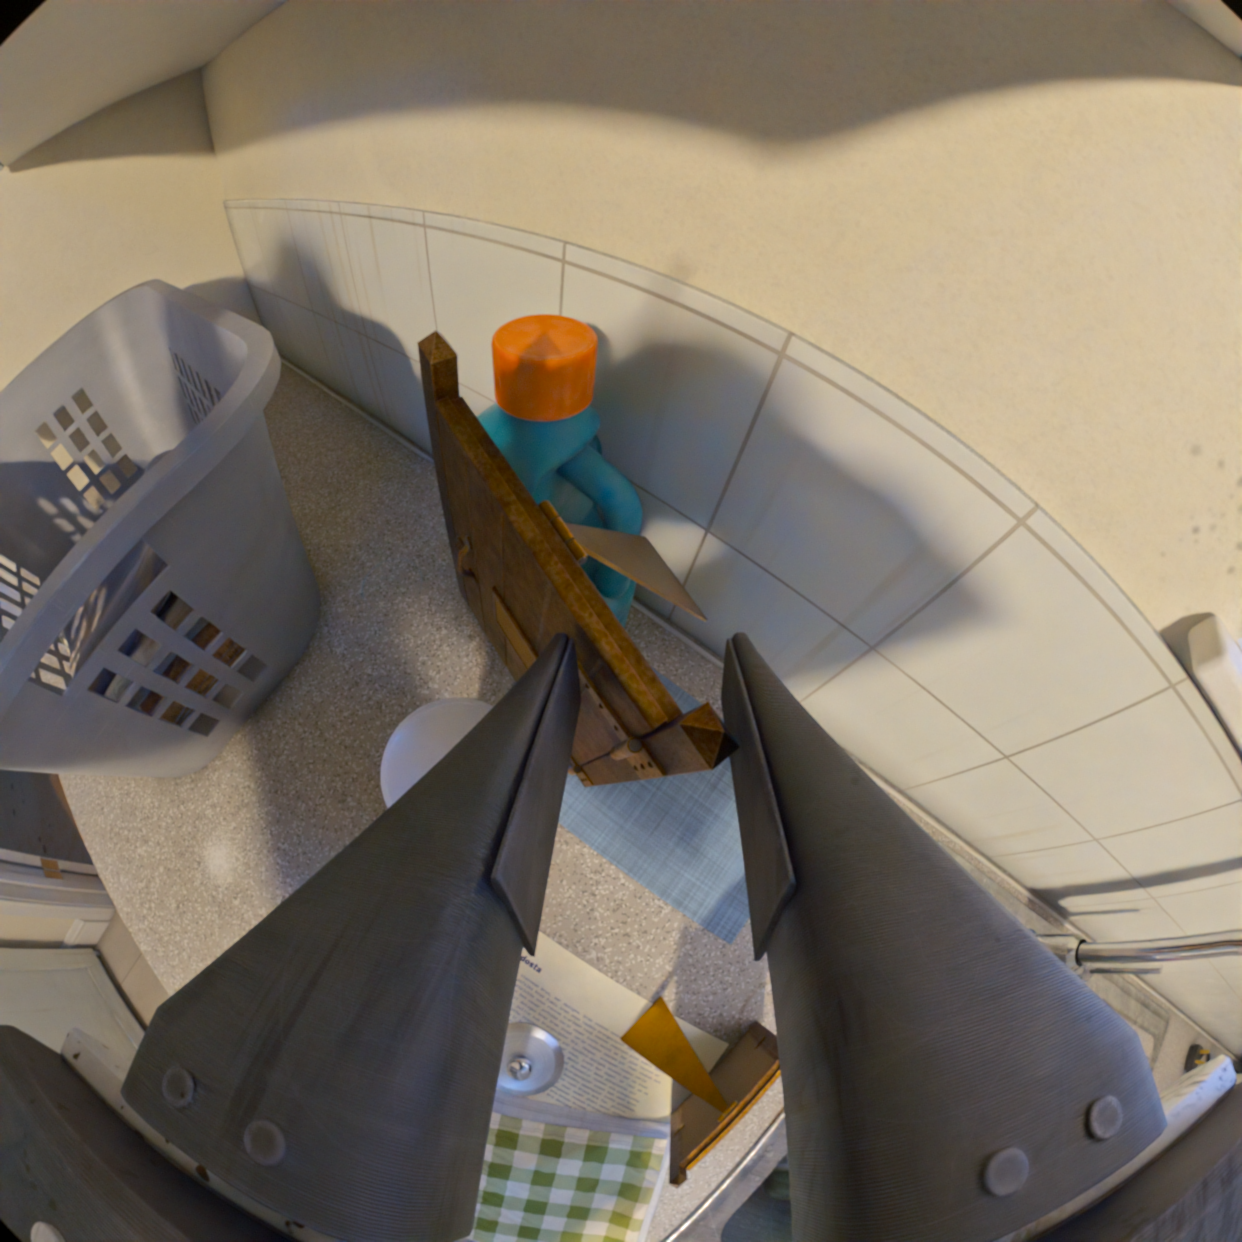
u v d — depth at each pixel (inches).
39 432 11.73
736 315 8.09
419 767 8.03
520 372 7.34
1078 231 3.30
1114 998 11.76
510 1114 9.38
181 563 7.87
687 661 17.56
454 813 2.08
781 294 7.44
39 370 8.27
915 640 11.16
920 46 2.46
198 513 7.64
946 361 6.43
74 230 6.80
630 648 3.60
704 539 13.76
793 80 3.98
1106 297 3.69
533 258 9.50
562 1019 11.37
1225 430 3.21
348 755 14.06
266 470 9.78
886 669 12.61
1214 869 6.69
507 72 5.55
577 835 14.14
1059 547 6.89
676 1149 7.26
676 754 3.27
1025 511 7.01
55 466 11.38
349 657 15.62
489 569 5.32
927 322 6.15
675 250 7.86
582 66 5.05
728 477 11.48
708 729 2.83
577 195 7.79
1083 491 6.06
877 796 2.08
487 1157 8.26
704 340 8.96
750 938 13.27
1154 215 2.17
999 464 7.03
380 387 18.91
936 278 5.47
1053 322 4.63
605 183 7.27
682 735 2.99
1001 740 11.18
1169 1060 8.84
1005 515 7.37
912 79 3.02
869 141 4.28
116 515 5.31
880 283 6.16
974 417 6.78
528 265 9.75
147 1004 25.63
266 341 7.93
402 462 20.18
